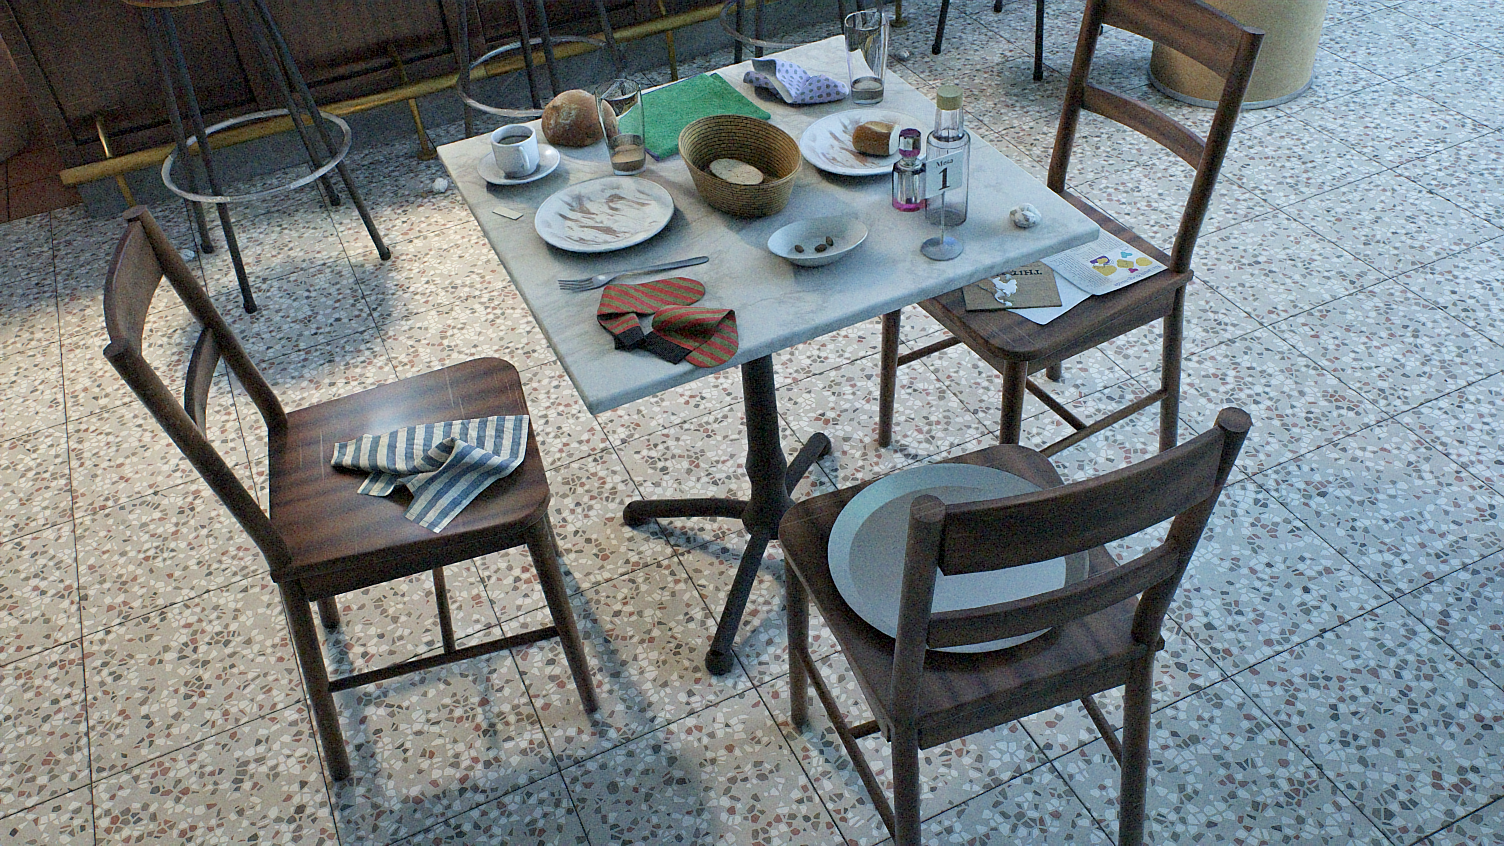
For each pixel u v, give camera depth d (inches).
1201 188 76.06
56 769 79.44
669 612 85.02
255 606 88.50
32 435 105.09
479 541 68.96
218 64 128.17
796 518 65.83
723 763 75.74
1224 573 83.83
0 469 102.07
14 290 122.30
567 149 74.26
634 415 100.92
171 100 113.78
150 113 128.15
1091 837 70.31
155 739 80.55
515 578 88.51
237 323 115.18
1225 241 112.62
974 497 65.81
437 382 77.05
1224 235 113.33
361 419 74.94
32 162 142.31
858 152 70.80
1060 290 79.09
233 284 120.16
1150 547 86.05
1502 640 78.18
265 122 127.11
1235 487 89.69
